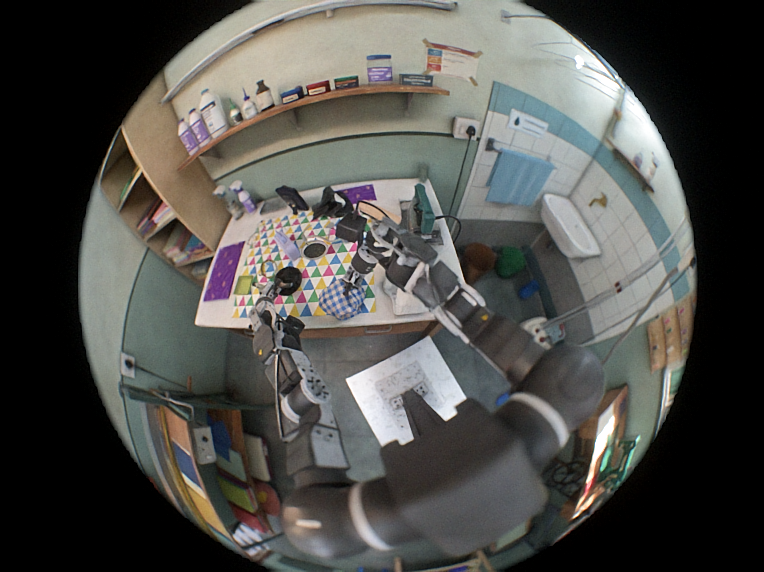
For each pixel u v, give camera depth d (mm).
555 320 902
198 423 391
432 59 330
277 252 674
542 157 654
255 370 1186
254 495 432
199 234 596
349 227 348
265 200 863
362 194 806
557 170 700
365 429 1019
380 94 478
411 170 828
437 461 103
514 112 472
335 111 524
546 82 264
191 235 697
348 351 1275
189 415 334
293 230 723
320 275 618
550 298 1232
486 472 67
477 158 741
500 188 813
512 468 63
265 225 753
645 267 297
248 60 189
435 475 85
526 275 1504
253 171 680
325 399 260
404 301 501
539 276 1369
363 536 50
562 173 708
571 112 335
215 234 716
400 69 380
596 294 730
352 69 367
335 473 137
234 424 696
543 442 83
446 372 772
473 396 1089
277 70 291
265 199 857
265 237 717
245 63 195
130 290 331
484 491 58
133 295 356
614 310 560
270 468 782
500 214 1106
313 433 181
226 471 482
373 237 365
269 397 1095
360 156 738
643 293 317
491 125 565
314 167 753
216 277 629
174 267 735
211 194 640
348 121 574
